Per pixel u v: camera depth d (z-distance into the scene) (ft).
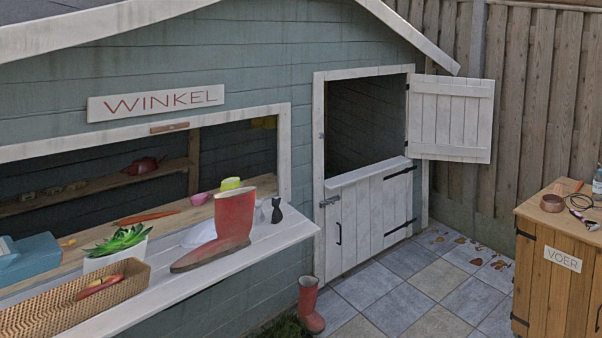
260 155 9.146
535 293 5.570
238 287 5.250
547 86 7.528
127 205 7.364
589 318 5.111
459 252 8.051
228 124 8.468
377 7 6.249
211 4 4.564
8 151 3.626
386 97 9.048
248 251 4.300
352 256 6.789
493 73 8.193
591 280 5.076
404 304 6.350
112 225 4.723
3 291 3.903
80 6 3.742
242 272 5.259
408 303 6.384
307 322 5.647
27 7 4.025
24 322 3.548
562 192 6.393
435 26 9.054
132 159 7.298
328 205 6.261
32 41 3.319
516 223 8.178
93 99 3.903
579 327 5.198
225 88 4.795
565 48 7.302
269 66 5.251
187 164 7.561
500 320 6.252
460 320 6.150
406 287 6.763
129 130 4.103
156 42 4.206
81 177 6.897
